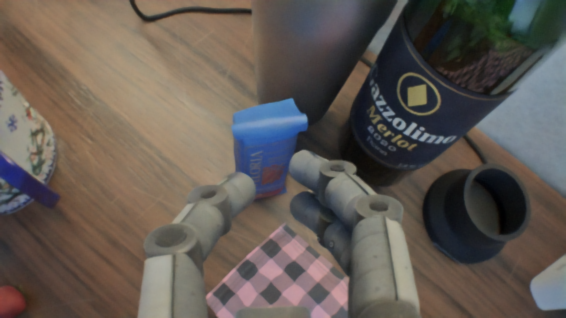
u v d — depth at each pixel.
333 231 0.166
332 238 0.164
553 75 0.268
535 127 0.317
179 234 0.140
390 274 0.104
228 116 0.320
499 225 0.308
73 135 0.298
